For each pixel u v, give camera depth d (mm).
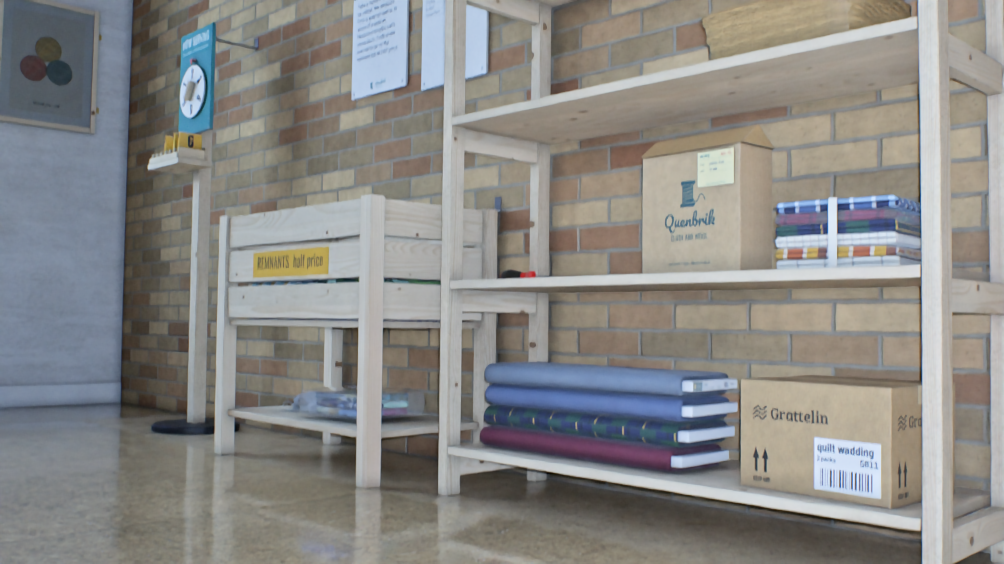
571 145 2538
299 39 3546
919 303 1857
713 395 2021
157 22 4470
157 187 4391
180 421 3597
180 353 4153
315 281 2862
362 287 2404
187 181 4169
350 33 3306
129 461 2743
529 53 2666
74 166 4479
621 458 1975
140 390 4440
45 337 4369
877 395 1571
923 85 1494
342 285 2485
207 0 4105
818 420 1653
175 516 1995
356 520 1987
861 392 1593
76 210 4482
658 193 2016
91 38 4535
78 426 3588
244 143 3814
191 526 1902
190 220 4133
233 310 2899
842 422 1618
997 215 1696
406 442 2993
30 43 4336
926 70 1491
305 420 2651
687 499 2229
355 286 2443
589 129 2346
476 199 2801
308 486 2383
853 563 1666
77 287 4477
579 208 2509
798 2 1706
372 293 2389
